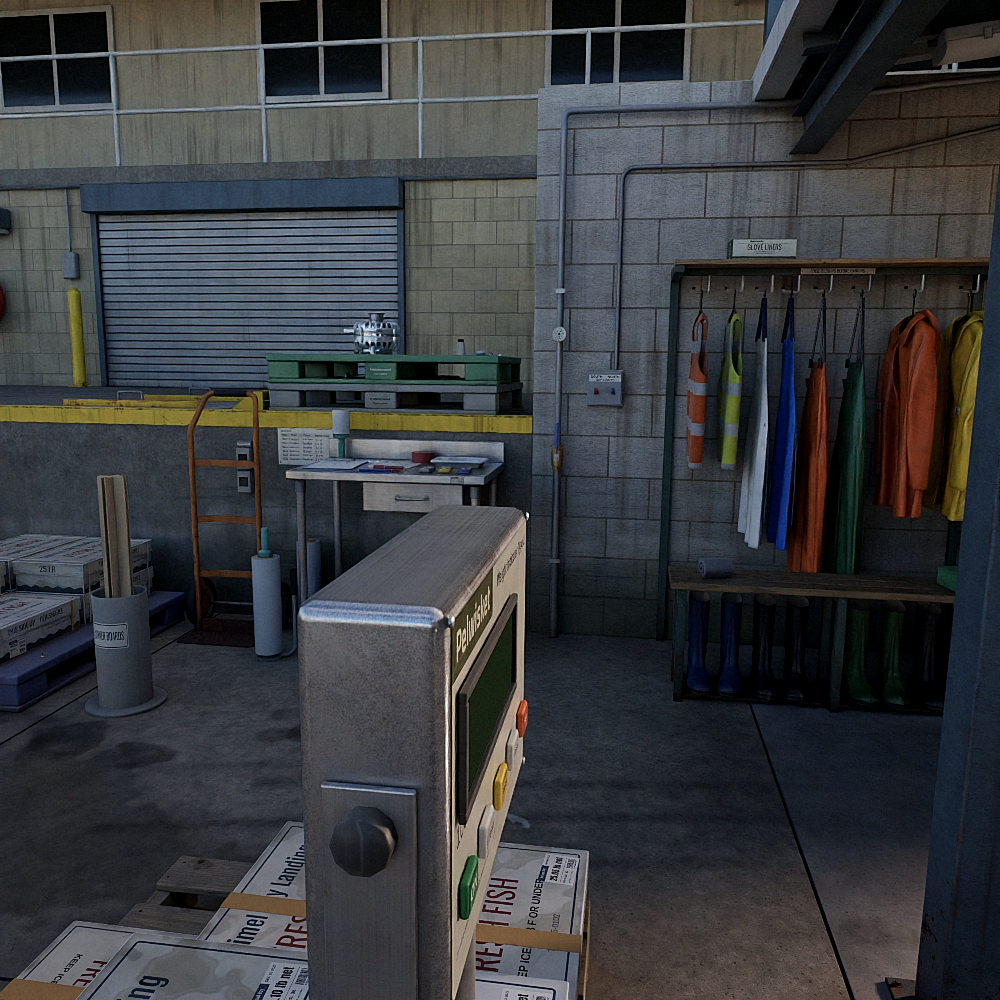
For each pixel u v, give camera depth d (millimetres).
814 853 2320
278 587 3735
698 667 3453
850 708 3316
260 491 4011
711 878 2201
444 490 3576
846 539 3526
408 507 3613
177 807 2523
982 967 1609
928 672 3333
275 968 1266
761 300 3804
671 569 3484
